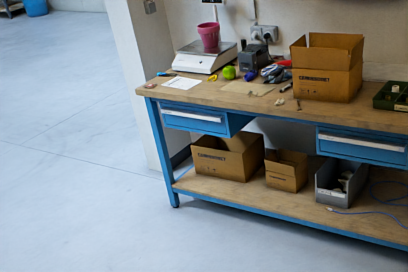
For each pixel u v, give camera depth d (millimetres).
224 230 3208
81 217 3506
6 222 3555
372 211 2871
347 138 2406
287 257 2929
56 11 9213
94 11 8832
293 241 3044
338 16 2854
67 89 5695
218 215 3351
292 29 3044
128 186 3786
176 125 3008
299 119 2521
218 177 3351
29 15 9004
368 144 2364
